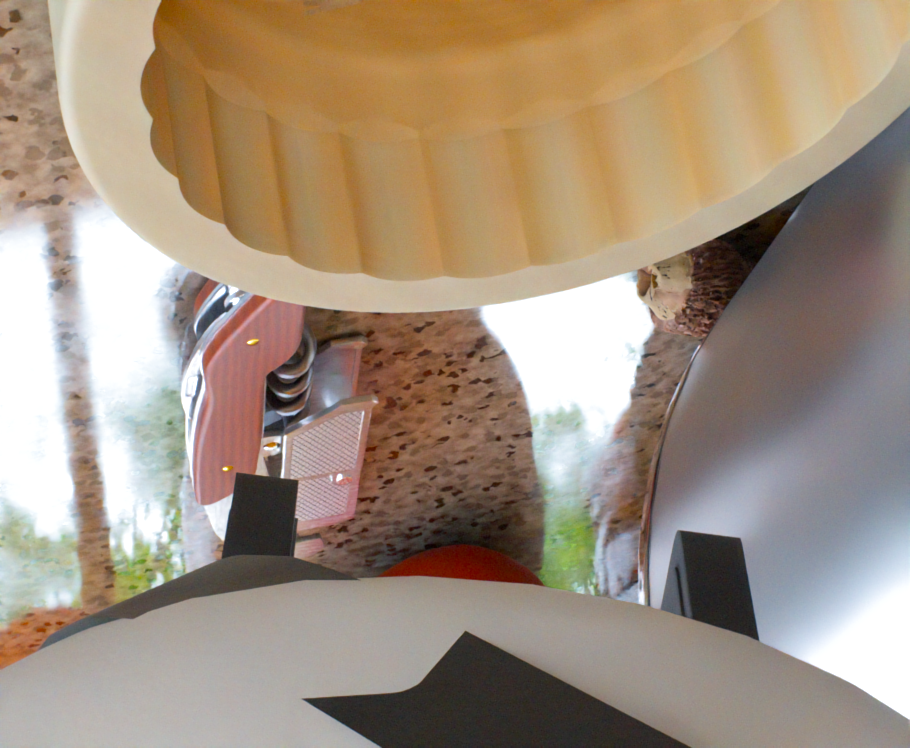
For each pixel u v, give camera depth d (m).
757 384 0.325
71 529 0.461
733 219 0.303
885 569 0.284
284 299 0.295
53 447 0.425
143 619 0.098
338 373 0.420
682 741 0.088
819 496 0.299
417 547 0.514
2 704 0.095
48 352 0.391
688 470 0.350
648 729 0.084
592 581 0.563
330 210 0.296
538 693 0.088
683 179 0.302
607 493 0.511
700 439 0.348
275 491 0.126
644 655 0.094
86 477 0.440
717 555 0.128
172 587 0.104
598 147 0.308
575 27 0.312
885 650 0.287
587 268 0.307
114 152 0.254
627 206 0.304
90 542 0.469
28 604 0.492
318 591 0.097
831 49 0.287
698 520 0.341
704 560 0.127
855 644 0.294
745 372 0.333
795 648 0.308
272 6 0.292
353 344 0.411
